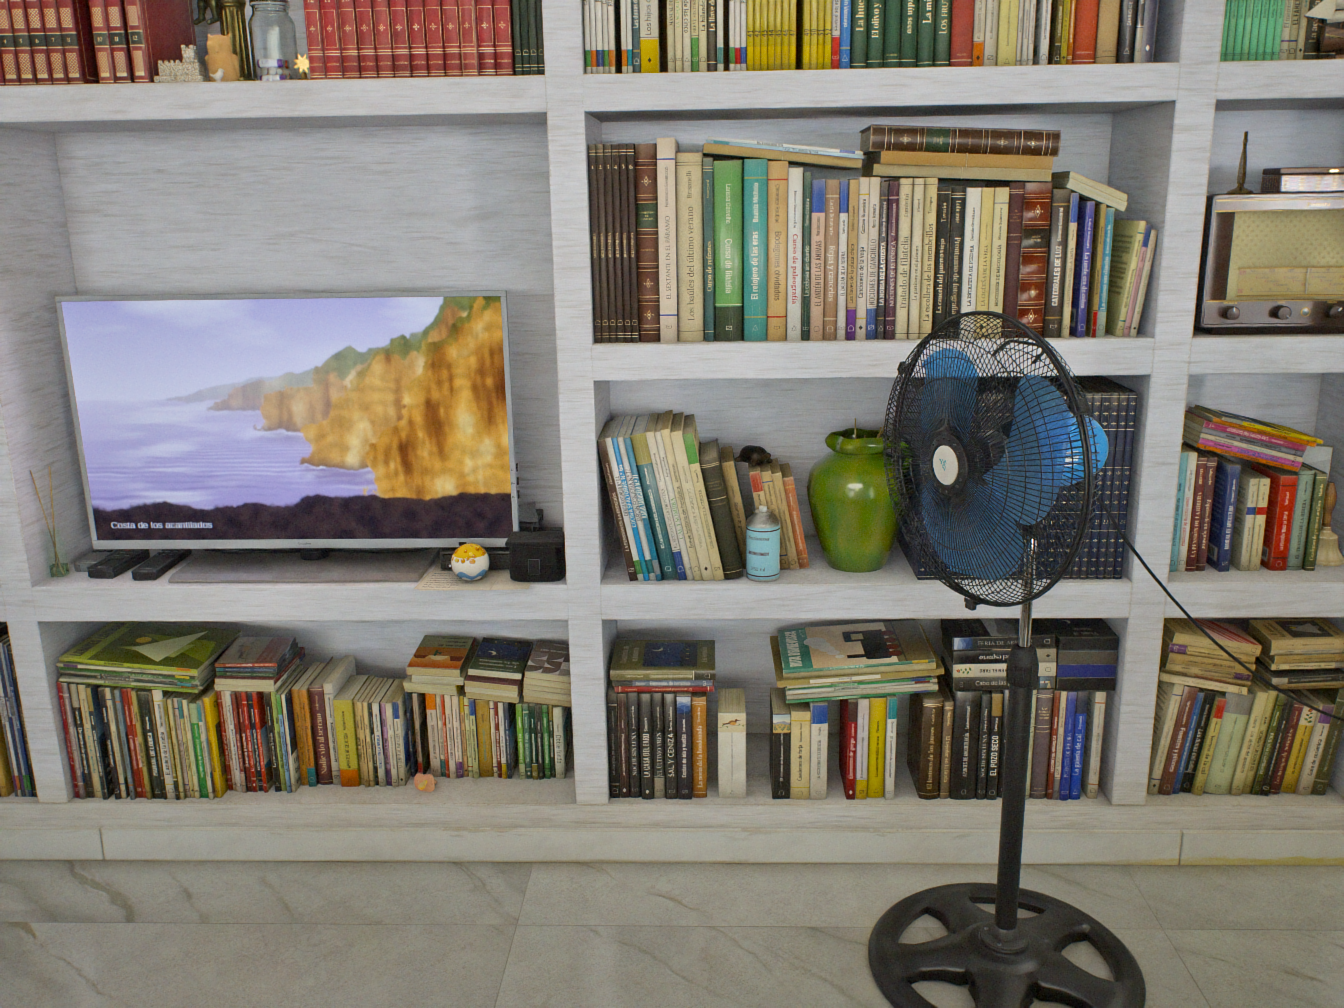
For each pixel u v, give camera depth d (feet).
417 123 7.306
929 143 6.583
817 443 8.027
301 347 7.246
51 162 7.618
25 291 7.321
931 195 6.636
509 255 7.761
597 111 6.519
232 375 7.306
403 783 7.908
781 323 6.853
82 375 7.338
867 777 7.629
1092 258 6.775
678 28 6.435
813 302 6.808
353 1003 6.395
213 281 7.870
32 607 7.401
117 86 6.555
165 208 7.754
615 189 6.675
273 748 7.781
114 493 7.535
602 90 6.476
